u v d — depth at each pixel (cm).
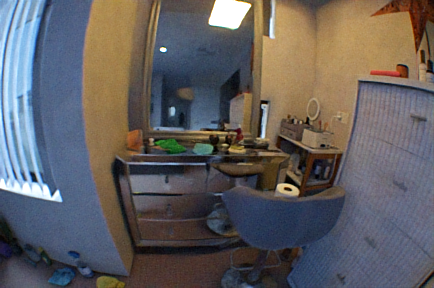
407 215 28.6
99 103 66.4
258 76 111.9
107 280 77.1
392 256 29.8
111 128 83.2
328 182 111.9
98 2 41.8
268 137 139.2
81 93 50.8
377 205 42.3
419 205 24.6
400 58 46.6
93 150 63.6
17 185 60.6
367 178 48.6
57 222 66.3
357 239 48.6
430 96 20.1
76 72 47.5
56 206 63.3
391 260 29.5
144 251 112.2
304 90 130.4
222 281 94.5
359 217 50.0
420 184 25.5
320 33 108.8
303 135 105.7
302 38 114.1
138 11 88.6
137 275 90.6
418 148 27.0
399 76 33.2
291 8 103.3
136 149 88.9
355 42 76.9
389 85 36.1
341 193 47.6
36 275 54.1
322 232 48.5
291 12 104.7
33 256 62.8
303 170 121.7
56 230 67.9
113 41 68.3
